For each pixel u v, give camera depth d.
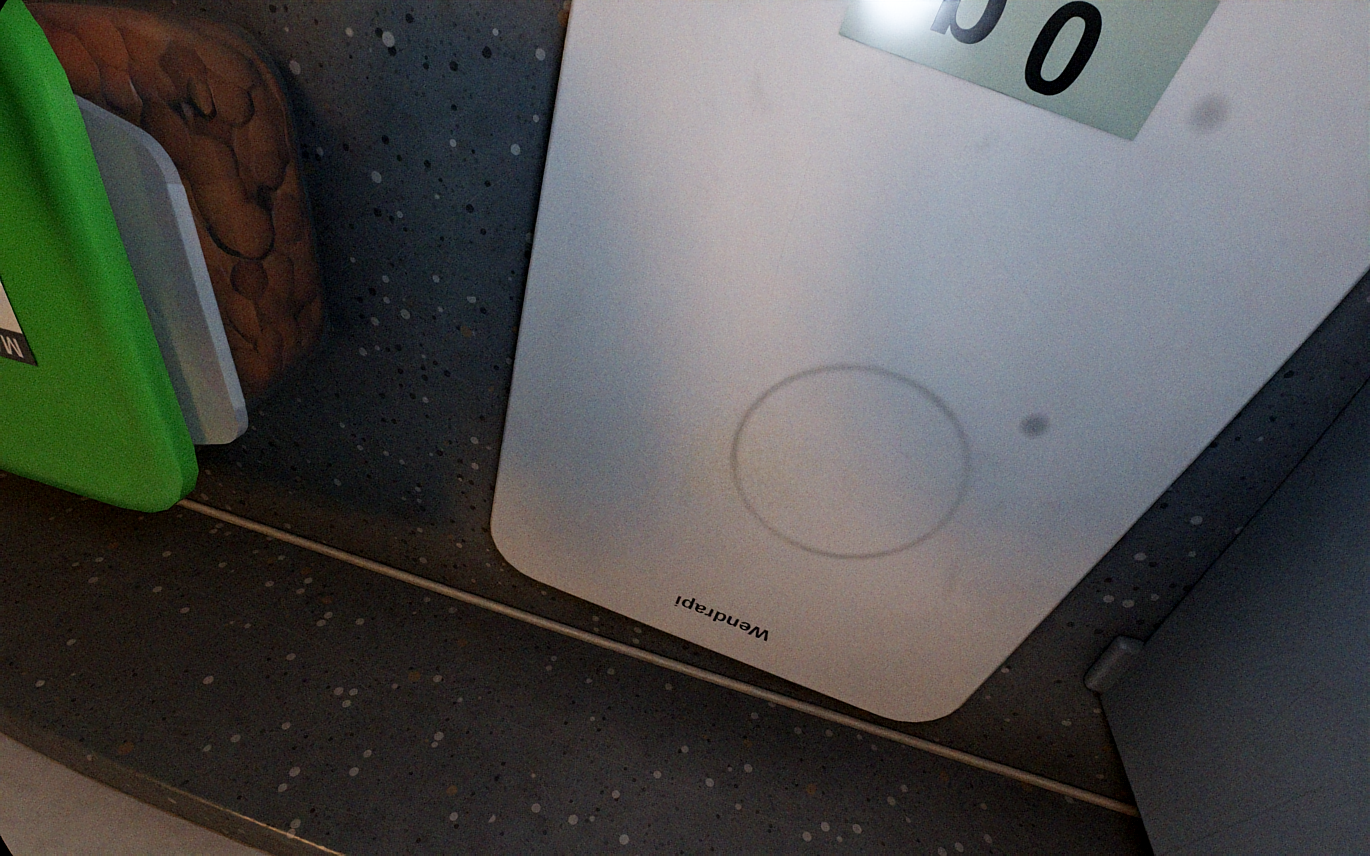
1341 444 0.144
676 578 0.208
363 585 0.262
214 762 0.197
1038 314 0.141
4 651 0.211
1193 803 0.158
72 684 0.207
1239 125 0.116
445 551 0.256
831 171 0.136
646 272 0.157
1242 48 0.110
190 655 0.224
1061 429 0.153
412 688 0.230
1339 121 0.112
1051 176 0.127
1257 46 0.109
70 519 0.260
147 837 0.197
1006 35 0.117
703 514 0.192
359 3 0.157
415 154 0.174
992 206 0.132
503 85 0.159
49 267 0.125
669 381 0.171
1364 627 0.127
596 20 0.131
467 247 0.185
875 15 0.120
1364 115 0.110
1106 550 0.167
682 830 0.207
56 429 0.152
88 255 0.120
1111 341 0.140
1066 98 0.120
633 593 0.217
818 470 0.175
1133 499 0.158
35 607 0.226
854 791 0.228
